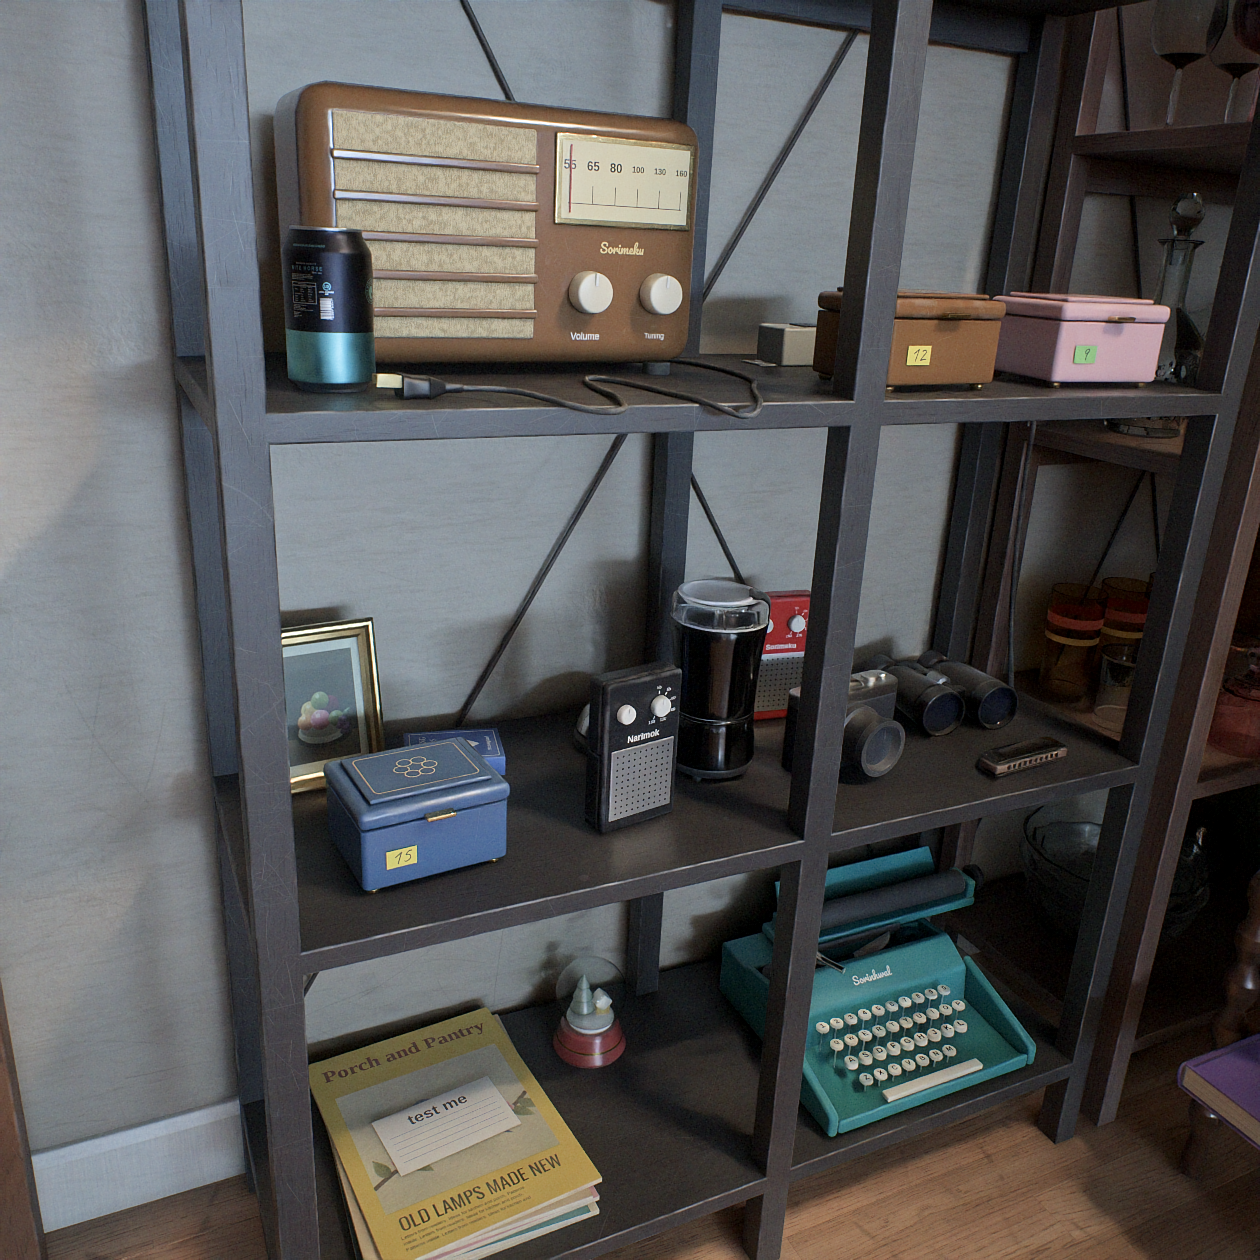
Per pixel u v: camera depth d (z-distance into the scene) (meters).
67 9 0.818
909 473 1.311
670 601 1.167
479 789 0.859
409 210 0.782
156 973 1.094
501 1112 1.106
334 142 0.745
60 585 0.942
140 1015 1.101
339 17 0.897
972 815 1.040
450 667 1.128
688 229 0.886
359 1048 1.229
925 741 1.159
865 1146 1.132
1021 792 1.061
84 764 0.998
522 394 0.743
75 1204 1.122
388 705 1.111
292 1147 0.821
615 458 1.134
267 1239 0.986
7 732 0.961
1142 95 1.283
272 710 0.706
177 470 0.953
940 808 1.020
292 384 0.762
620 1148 1.104
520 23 0.960
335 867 0.877
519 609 1.141
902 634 1.389
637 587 1.195
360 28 0.907
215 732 0.997
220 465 0.645
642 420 0.756
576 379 0.867
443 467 1.057
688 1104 1.165
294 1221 0.844
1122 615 1.385
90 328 0.890
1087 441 1.233
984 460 1.298
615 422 0.748
